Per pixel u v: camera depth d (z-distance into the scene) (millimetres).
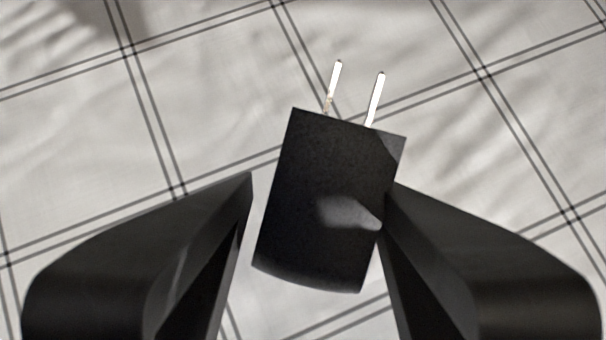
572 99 227
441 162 214
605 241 204
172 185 207
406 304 111
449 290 80
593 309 70
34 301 71
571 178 213
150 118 217
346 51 232
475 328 70
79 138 213
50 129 214
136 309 71
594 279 198
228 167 210
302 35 235
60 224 200
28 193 204
